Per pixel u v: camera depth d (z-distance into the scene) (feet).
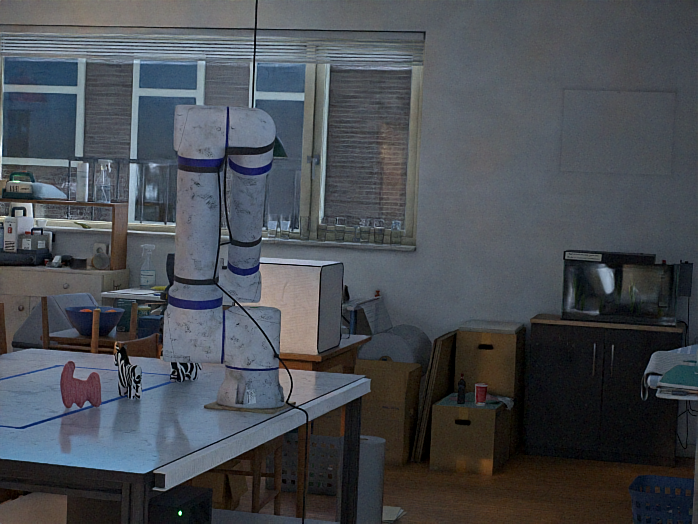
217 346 13.937
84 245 29.252
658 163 26.421
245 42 28.451
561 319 25.800
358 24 27.681
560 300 26.958
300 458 19.166
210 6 28.391
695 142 26.246
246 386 13.968
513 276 27.154
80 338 19.653
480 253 27.289
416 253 27.589
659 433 25.360
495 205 27.182
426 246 27.536
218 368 16.929
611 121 26.595
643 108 26.446
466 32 27.181
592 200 26.739
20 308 28.099
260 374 13.996
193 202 13.655
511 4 26.954
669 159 26.370
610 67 26.560
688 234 26.343
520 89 26.978
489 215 27.217
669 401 25.295
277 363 14.153
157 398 14.501
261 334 13.973
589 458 25.804
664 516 18.834
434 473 24.010
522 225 27.074
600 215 26.714
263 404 13.956
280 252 28.249
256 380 13.986
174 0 28.567
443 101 27.341
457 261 27.402
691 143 26.263
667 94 26.331
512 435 25.803
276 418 13.672
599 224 26.726
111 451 11.679
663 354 16.513
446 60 27.295
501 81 27.058
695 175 26.270
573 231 26.847
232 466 21.070
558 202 26.893
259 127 13.560
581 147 26.748
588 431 25.661
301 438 19.146
